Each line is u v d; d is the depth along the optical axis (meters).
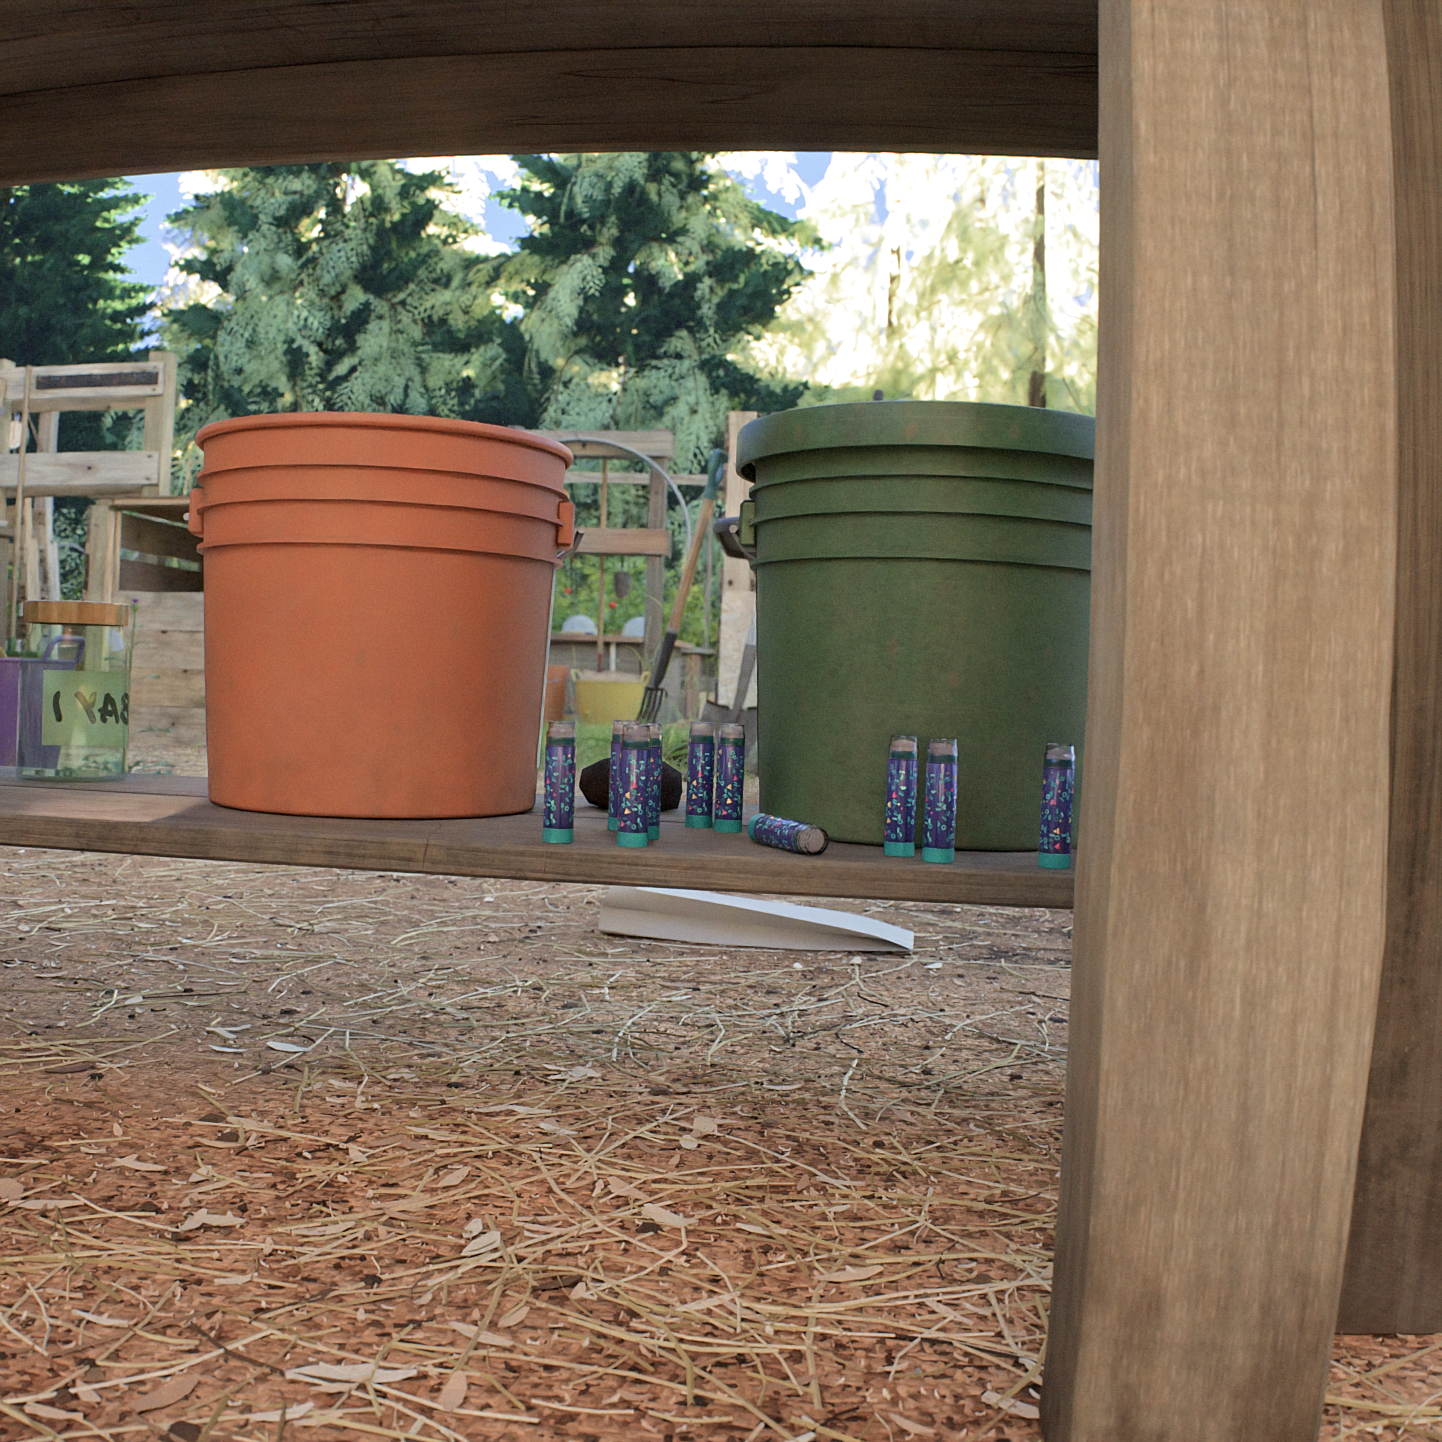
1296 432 0.443
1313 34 0.436
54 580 6.327
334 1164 0.815
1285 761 0.448
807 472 0.819
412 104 1.177
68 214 20.221
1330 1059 0.450
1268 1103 0.453
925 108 1.127
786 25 1.100
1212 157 0.442
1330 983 0.449
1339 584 0.444
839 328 22.186
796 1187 0.818
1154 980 0.456
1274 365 0.443
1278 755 0.448
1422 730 0.604
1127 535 0.455
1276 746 0.448
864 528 0.797
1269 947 0.451
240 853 0.767
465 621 0.855
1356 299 0.439
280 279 20.075
